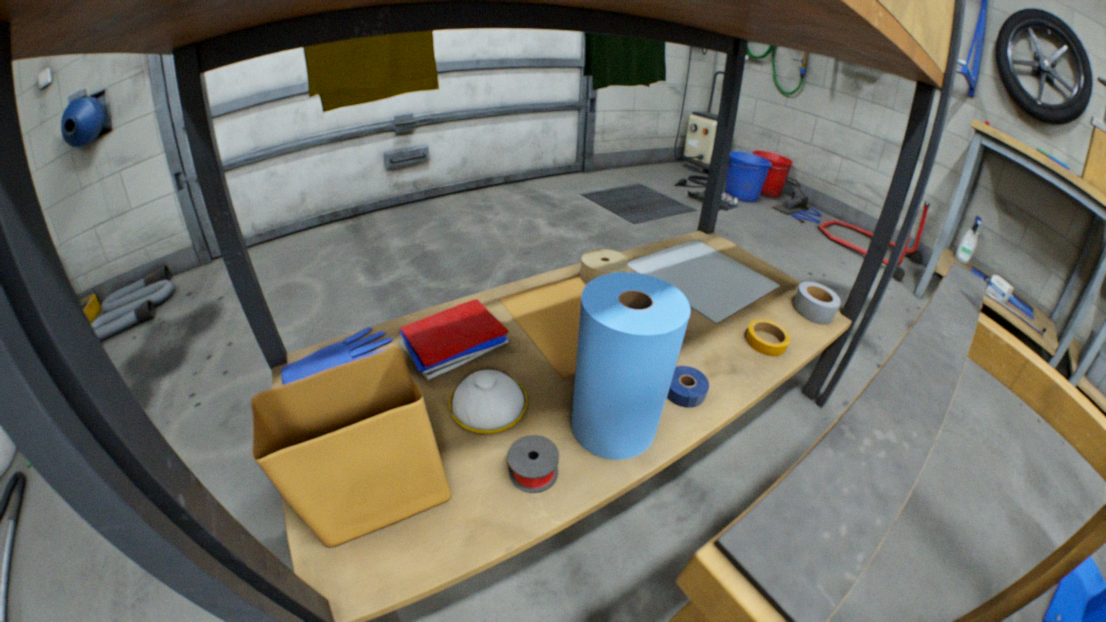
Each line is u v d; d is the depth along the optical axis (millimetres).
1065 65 674
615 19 701
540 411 647
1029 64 844
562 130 2411
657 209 2141
